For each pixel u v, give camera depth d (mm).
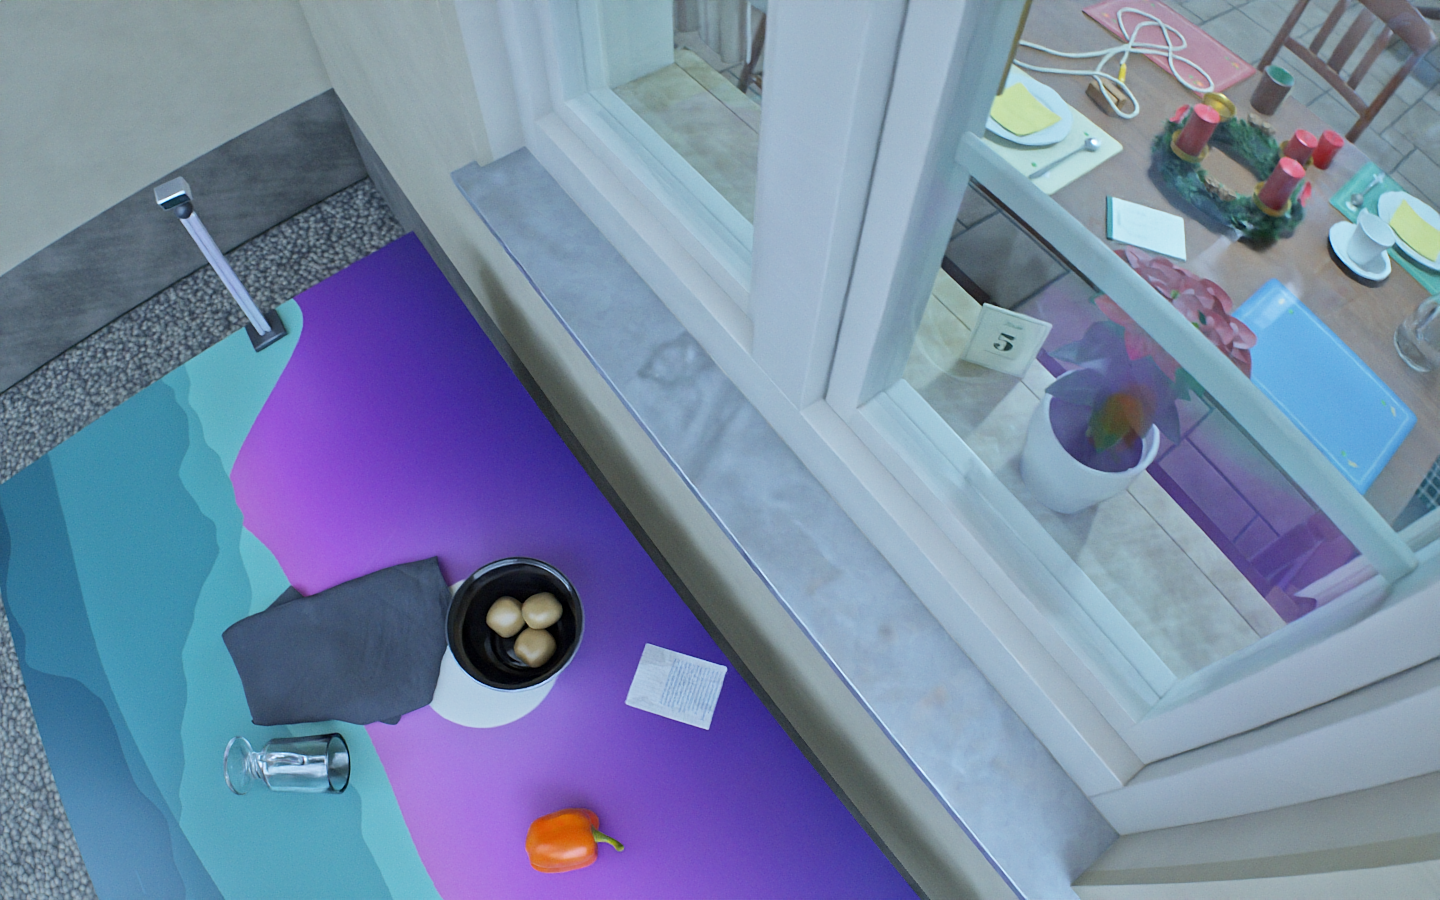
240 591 1068
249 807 928
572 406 1467
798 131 568
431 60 1035
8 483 1136
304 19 1934
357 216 2374
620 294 1000
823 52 495
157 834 901
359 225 2356
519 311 1423
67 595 1051
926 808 946
